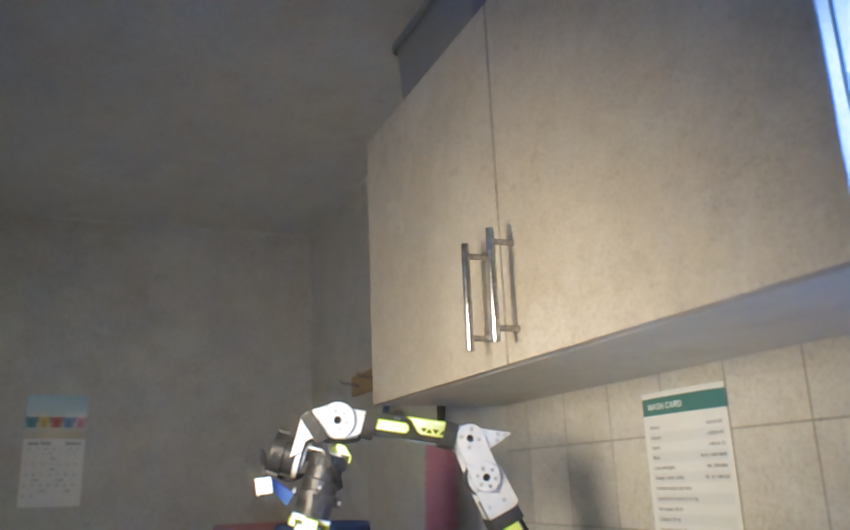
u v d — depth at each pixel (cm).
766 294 78.9
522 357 117.2
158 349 327.7
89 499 305.0
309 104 238.6
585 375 136.7
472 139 137.6
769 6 77.7
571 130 108.9
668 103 90.7
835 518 103.7
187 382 328.4
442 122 150.1
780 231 74.7
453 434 128.9
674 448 132.3
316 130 256.2
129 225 336.3
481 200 132.9
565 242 108.5
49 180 289.3
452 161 144.7
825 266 69.9
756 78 78.7
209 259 344.5
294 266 357.0
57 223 326.5
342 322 311.0
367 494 271.8
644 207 93.4
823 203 70.5
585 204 104.7
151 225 339.5
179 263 339.6
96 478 307.7
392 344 166.9
